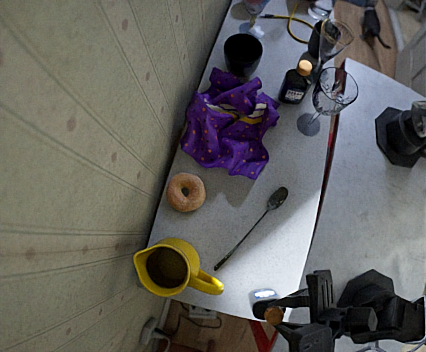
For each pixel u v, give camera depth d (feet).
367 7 4.969
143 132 1.301
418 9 5.341
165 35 1.183
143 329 2.398
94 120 0.817
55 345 0.724
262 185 1.810
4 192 0.467
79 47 0.610
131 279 1.671
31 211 0.583
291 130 1.916
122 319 1.612
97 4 0.603
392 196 2.044
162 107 1.482
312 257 1.937
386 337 0.690
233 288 1.625
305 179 1.814
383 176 2.098
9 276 0.495
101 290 1.167
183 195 1.753
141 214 1.603
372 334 0.727
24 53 0.422
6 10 0.315
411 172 2.098
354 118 2.256
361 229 1.979
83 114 0.742
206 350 3.359
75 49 0.597
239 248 1.699
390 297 0.800
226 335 3.772
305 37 2.173
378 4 5.868
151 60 1.127
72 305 0.871
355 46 5.309
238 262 1.673
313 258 1.934
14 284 0.515
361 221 1.998
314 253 1.945
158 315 3.287
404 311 0.693
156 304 2.920
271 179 1.820
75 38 0.578
